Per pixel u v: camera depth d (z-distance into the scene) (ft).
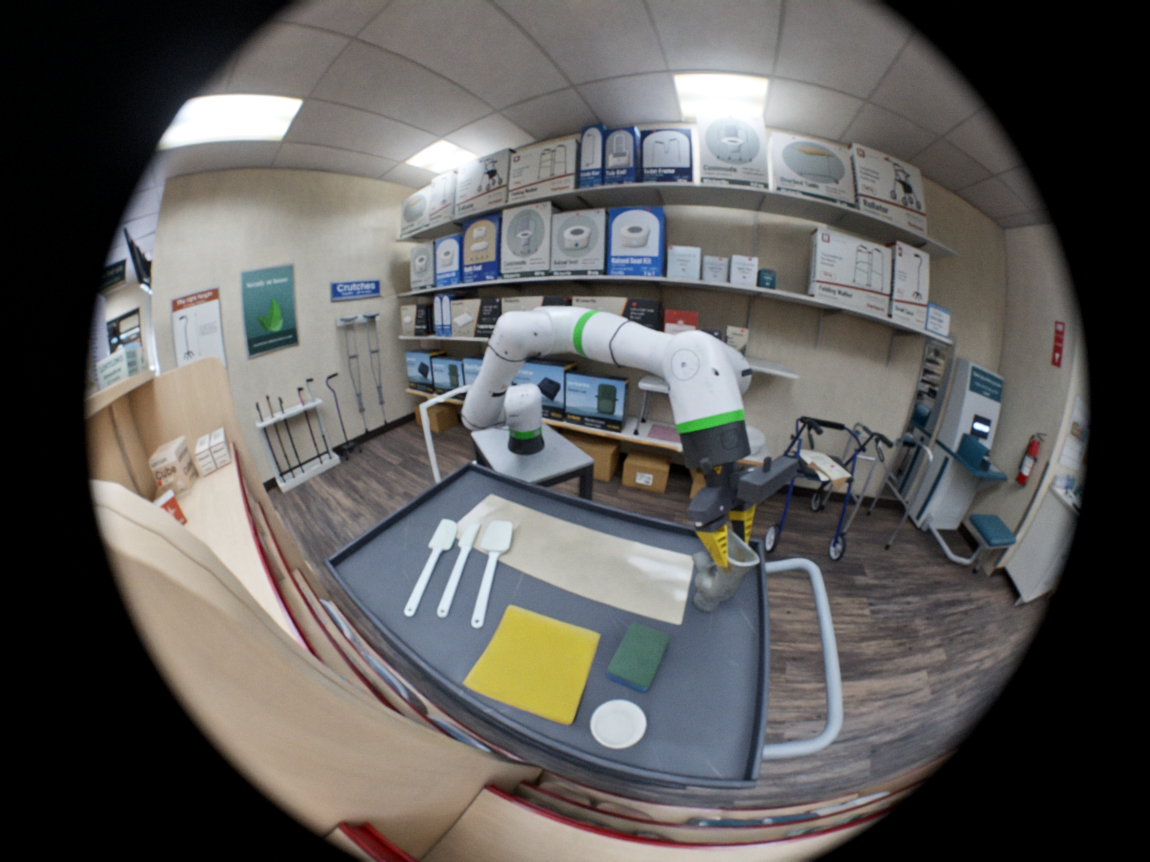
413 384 9.262
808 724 1.509
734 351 1.415
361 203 6.118
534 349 2.179
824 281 3.903
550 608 1.374
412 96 2.986
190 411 1.055
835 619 2.952
